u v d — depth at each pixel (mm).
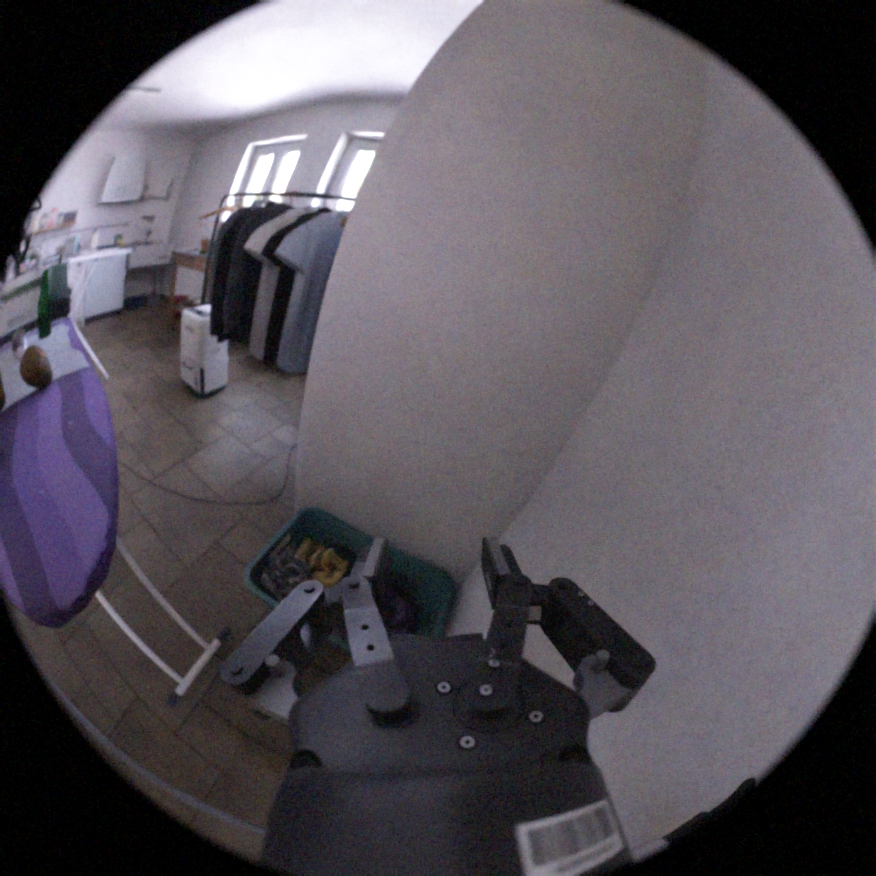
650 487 282
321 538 951
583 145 338
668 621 160
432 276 556
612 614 234
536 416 628
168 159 1194
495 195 447
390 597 892
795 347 104
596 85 228
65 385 181
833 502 51
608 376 543
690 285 299
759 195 106
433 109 363
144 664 326
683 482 228
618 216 397
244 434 1382
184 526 805
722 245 213
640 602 207
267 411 1634
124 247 1302
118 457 798
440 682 61
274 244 833
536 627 360
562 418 613
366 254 564
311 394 761
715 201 214
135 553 584
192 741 230
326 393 747
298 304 1014
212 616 616
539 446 655
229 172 1620
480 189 447
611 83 208
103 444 191
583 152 348
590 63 184
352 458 817
